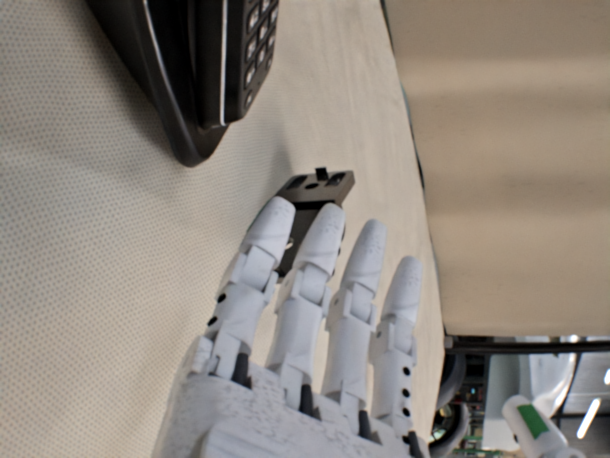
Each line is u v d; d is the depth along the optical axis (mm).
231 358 110
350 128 374
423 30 522
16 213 110
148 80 130
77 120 130
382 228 177
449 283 812
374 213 432
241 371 106
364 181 405
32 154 114
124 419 144
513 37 480
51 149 121
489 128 582
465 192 668
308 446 91
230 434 77
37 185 116
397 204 521
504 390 2254
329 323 153
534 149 581
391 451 109
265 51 166
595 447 11304
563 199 607
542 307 765
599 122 509
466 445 9502
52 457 113
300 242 218
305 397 113
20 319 109
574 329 794
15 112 107
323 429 101
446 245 749
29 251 114
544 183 614
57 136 123
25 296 112
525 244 693
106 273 142
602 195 578
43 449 110
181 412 86
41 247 118
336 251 159
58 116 122
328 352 142
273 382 111
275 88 255
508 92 543
